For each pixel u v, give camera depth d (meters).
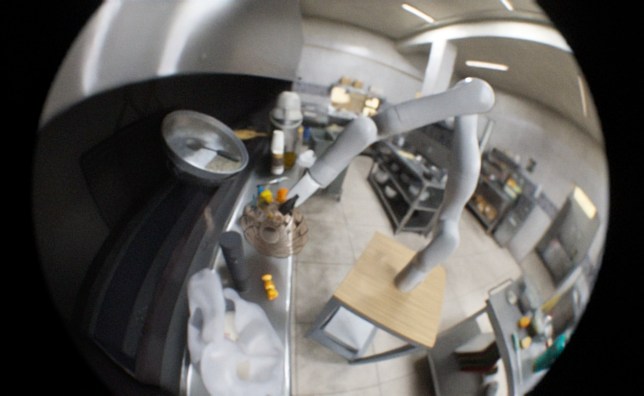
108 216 0.248
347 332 0.917
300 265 1.582
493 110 2.736
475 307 1.263
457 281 1.605
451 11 1.008
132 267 0.309
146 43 0.055
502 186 2.438
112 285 0.200
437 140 2.122
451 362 0.657
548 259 1.674
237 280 0.383
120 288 0.230
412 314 0.500
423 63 3.377
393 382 0.723
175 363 0.173
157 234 0.469
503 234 2.253
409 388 0.650
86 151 0.154
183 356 0.200
